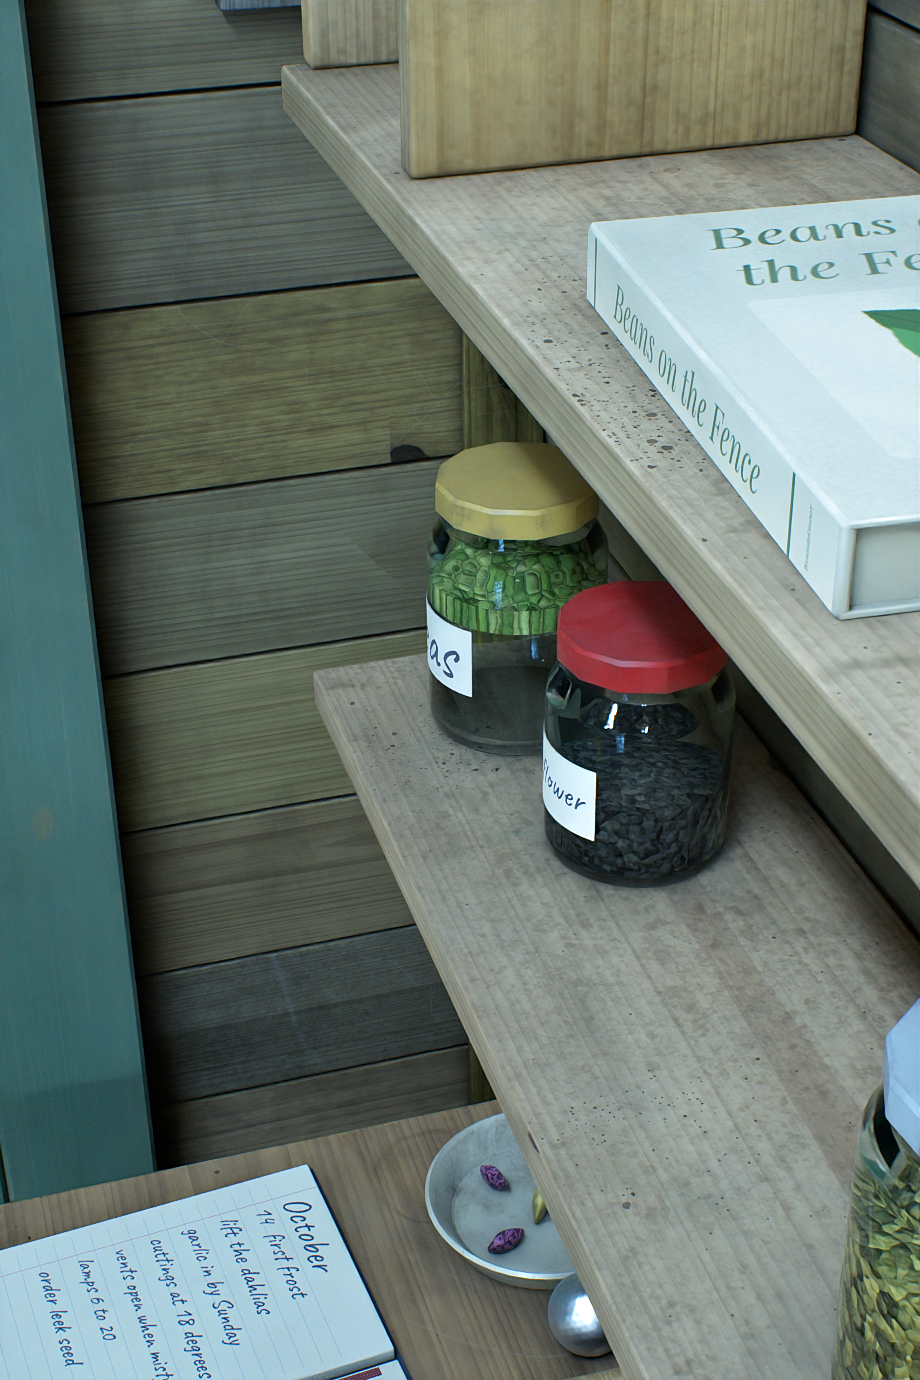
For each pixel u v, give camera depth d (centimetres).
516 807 94.3
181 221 116.4
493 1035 80.9
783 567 49.7
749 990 83.1
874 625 47.3
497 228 70.9
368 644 133.6
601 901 88.2
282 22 112.5
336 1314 109.1
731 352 54.6
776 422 50.8
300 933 143.7
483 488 93.5
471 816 93.7
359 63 88.8
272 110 114.7
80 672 122.2
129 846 136.1
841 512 46.6
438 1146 121.2
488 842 92.0
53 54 109.9
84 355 118.6
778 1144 75.7
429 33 72.8
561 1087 78.4
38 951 131.2
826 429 50.4
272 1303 109.8
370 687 103.4
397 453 127.4
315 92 85.6
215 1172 119.6
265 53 113.1
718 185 74.6
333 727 101.7
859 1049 80.0
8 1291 110.7
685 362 55.8
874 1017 81.6
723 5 75.4
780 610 47.9
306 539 128.6
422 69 73.4
